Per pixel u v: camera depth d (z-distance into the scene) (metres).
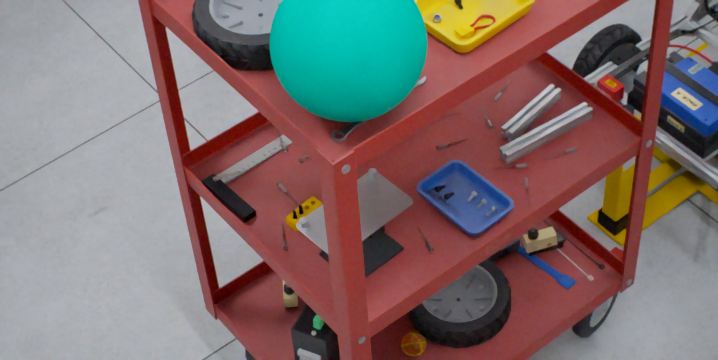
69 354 2.433
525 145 2.008
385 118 1.630
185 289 2.520
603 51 2.572
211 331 2.452
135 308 2.496
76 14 3.068
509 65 1.661
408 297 1.822
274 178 2.018
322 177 1.585
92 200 2.682
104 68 2.940
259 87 1.678
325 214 1.635
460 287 2.246
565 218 2.329
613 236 2.536
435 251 1.909
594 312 2.340
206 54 1.698
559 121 2.044
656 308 2.430
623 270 2.210
